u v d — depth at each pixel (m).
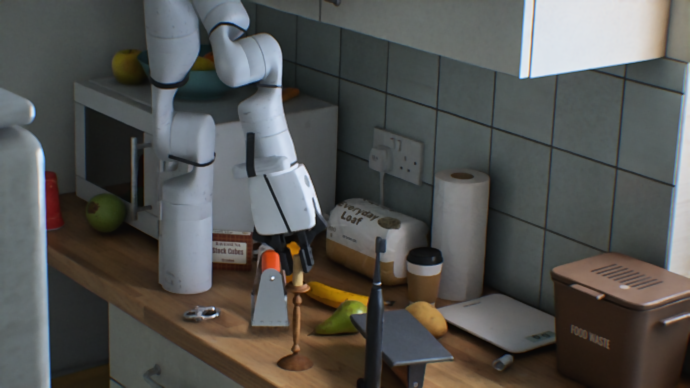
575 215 2.659
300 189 2.405
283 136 2.395
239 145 2.960
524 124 2.726
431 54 2.903
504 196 2.800
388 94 3.030
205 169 2.741
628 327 2.348
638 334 2.348
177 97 3.110
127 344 2.874
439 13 2.392
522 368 2.520
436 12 2.398
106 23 3.326
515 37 2.262
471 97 2.830
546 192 2.708
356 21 2.567
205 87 3.042
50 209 3.129
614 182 2.572
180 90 3.057
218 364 2.567
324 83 3.197
